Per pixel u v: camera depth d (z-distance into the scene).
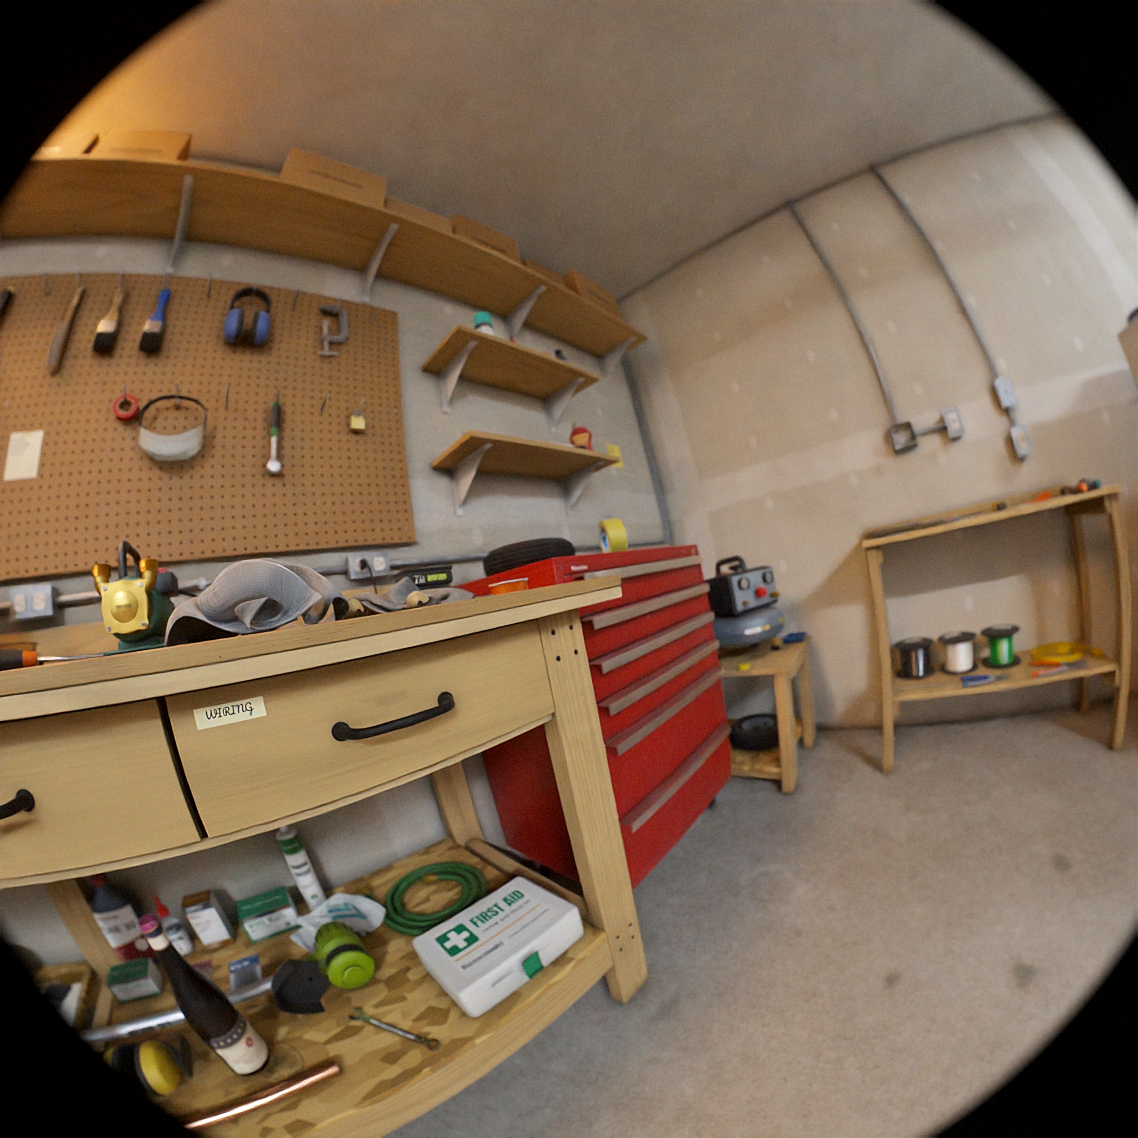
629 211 1.395
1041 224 0.507
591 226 1.475
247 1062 0.164
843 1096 0.174
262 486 0.754
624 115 0.875
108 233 0.381
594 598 0.584
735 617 1.400
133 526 0.525
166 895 0.403
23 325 0.257
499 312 1.435
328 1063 0.218
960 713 1.109
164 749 0.215
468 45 0.527
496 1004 0.382
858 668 1.445
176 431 0.603
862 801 0.957
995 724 0.950
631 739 0.811
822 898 0.654
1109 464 0.588
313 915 0.547
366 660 0.378
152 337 0.522
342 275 0.962
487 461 1.180
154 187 0.366
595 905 0.542
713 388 1.800
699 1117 0.227
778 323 1.509
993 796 0.653
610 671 0.851
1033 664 0.758
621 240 1.589
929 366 1.086
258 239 0.711
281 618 0.330
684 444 1.958
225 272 0.682
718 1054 0.347
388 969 0.446
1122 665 0.443
